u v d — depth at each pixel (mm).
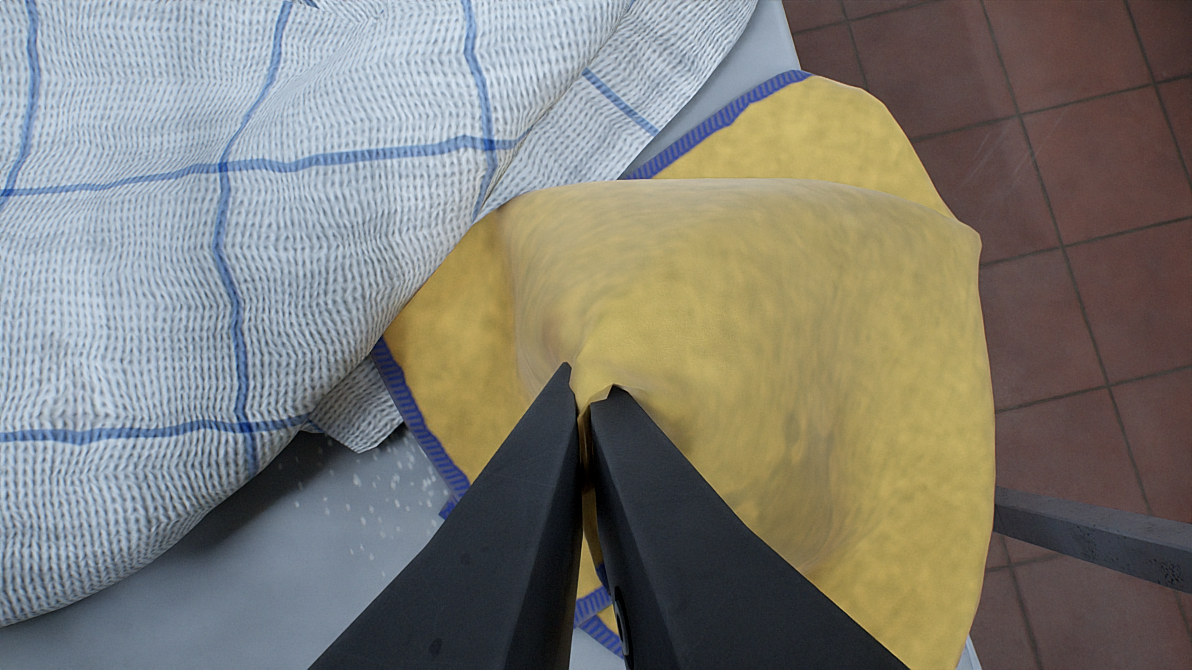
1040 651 980
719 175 177
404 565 171
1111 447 1011
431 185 144
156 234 141
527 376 142
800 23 1111
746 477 113
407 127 140
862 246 143
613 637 165
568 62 146
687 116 183
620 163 177
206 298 141
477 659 52
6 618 140
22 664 171
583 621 164
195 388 144
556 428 82
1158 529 423
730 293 110
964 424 159
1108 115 1073
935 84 1090
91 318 141
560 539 75
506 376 165
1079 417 1018
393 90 139
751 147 177
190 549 173
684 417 94
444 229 151
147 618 172
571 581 84
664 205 127
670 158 179
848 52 1102
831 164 174
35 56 158
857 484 150
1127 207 1054
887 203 157
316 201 139
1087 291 1040
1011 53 1092
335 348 148
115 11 157
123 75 159
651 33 170
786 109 177
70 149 157
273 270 140
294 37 161
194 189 142
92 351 141
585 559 162
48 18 157
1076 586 989
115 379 142
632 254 109
